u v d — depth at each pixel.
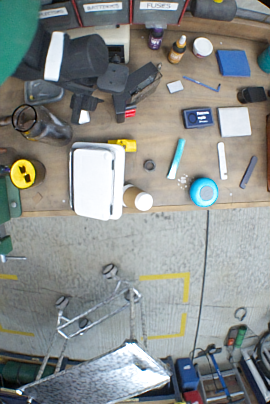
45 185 0.656
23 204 0.666
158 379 0.816
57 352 1.857
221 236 1.642
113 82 0.318
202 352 1.868
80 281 1.696
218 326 1.817
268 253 1.683
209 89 0.606
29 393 0.845
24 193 0.659
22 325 1.792
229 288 1.736
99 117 0.621
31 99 0.596
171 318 1.779
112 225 1.612
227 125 0.607
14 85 0.592
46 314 1.761
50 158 0.641
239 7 0.401
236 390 1.668
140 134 0.632
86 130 0.627
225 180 0.660
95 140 0.633
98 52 0.254
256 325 1.840
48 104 0.609
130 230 1.621
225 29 0.527
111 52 0.502
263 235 1.650
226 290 1.739
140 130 0.630
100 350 1.847
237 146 0.640
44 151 0.636
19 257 0.646
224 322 1.810
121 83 0.321
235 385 1.731
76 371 0.800
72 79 0.289
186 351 1.870
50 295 1.722
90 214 0.586
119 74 0.314
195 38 0.571
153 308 1.754
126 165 0.649
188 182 0.660
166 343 1.839
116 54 0.514
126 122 0.625
